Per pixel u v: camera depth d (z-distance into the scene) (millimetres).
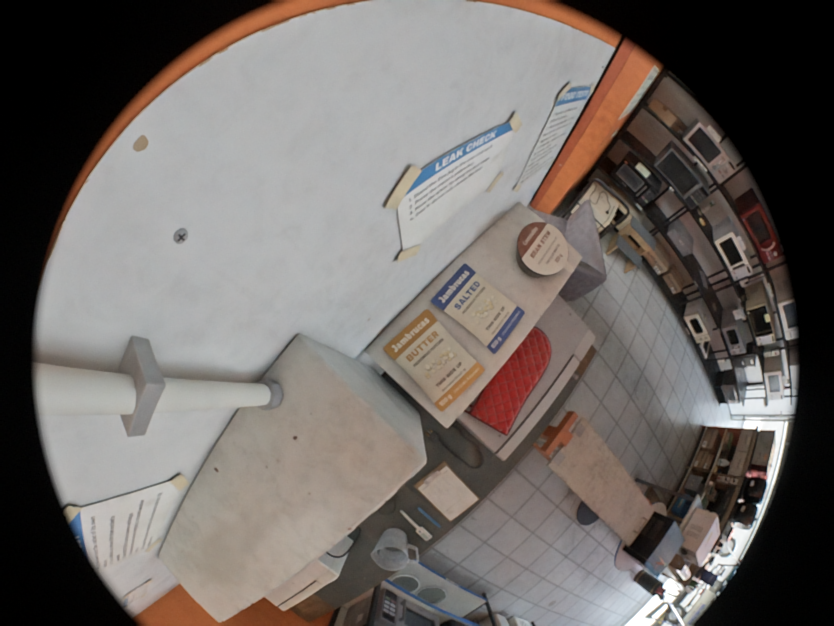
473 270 510
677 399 1755
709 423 1698
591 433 908
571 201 1845
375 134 115
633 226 1521
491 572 1589
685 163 686
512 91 140
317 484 220
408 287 426
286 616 725
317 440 225
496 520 1660
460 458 901
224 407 149
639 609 1320
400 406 432
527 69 112
